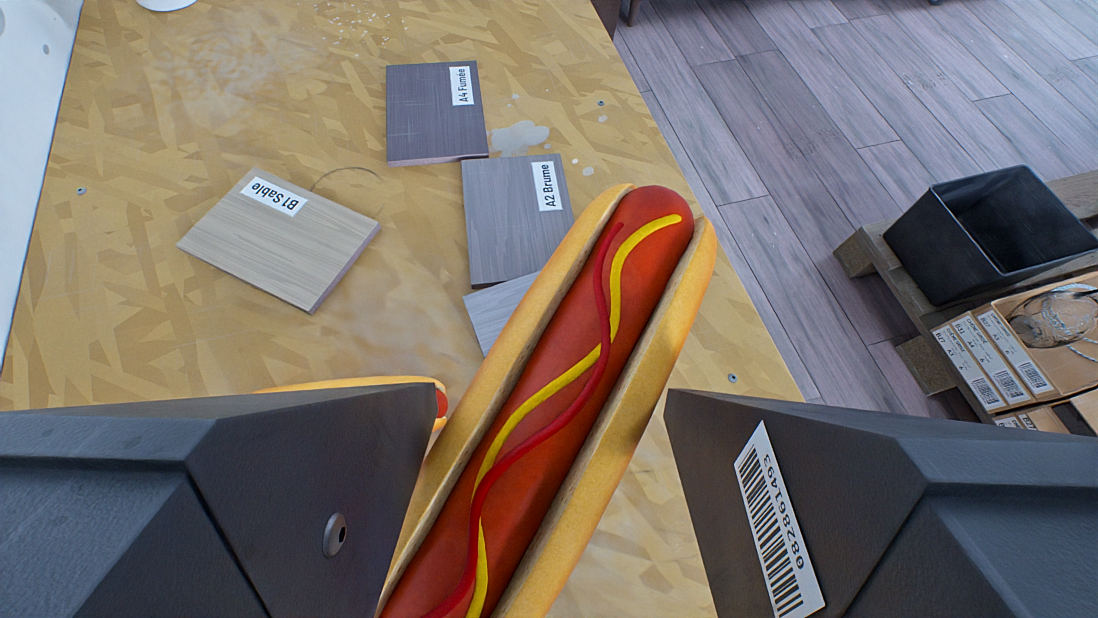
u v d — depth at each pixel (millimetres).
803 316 1363
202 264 407
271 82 511
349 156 470
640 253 127
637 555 323
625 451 117
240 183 437
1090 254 1336
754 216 1519
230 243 408
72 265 401
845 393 1263
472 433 118
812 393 1259
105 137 465
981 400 1113
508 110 510
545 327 131
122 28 538
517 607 107
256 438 53
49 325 376
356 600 82
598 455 114
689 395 113
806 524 61
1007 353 1036
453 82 512
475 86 511
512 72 538
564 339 123
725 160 1623
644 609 309
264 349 376
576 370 119
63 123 471
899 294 1277
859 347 1327
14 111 428
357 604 83
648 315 129
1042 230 1196
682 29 1940
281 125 484
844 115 1755
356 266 414
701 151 1636
